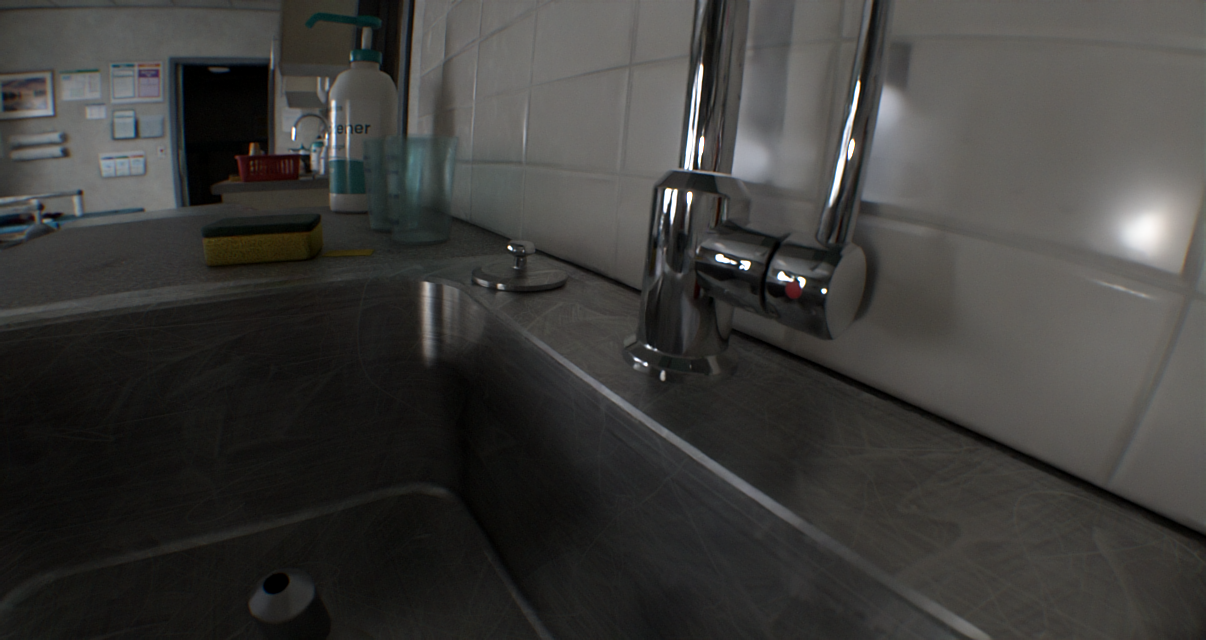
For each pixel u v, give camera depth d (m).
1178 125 0.082
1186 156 0.082
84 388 0.170
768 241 0.144
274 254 0.305
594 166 0.334
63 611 0.141
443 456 0.322
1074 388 0.120
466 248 0.406
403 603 0.228
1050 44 0.109
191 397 0.215
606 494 0.169
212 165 6.791
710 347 0.180
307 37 1.492
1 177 2.271
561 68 0.353
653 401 0.161
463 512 0.310
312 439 0.273
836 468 0.127
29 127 2.345
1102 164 0.104
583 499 0.183
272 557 0.234
